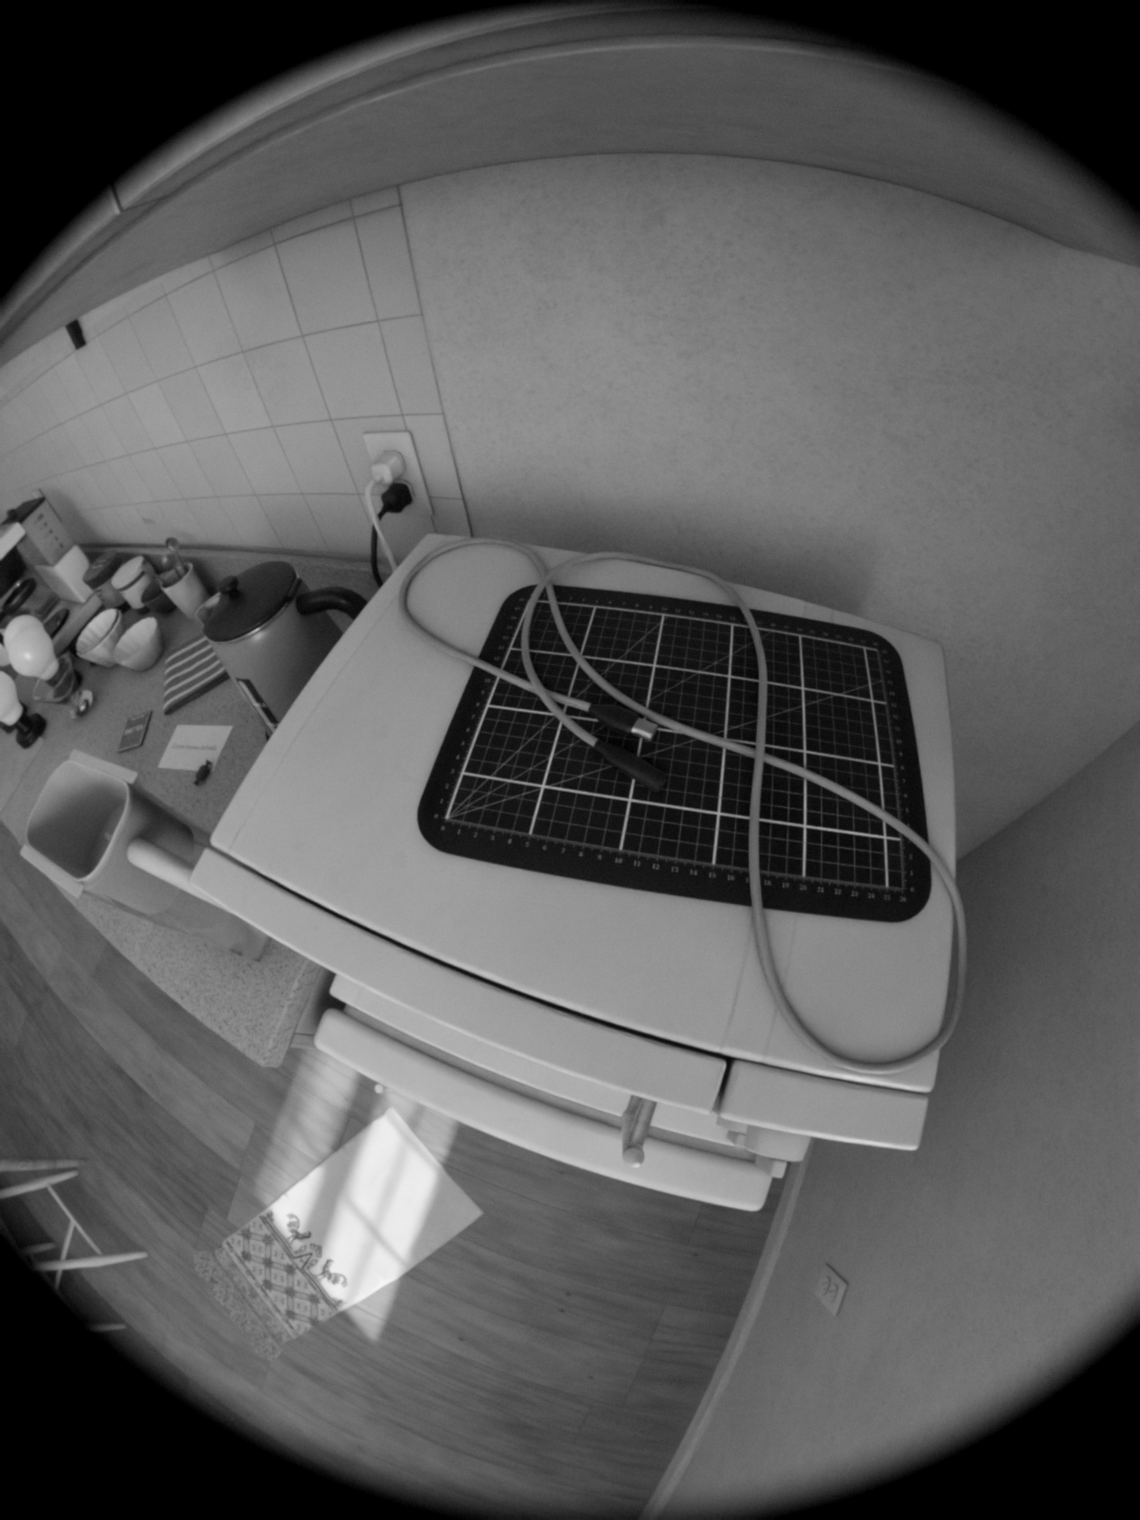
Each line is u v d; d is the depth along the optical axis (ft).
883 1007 0.744
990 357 0.810
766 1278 2.714
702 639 1.139
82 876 0.993
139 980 4.048
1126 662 1.287
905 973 0.770
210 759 1.950
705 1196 1.254
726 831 0.905
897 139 0.253
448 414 1.445
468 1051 1.487
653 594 1.231
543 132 0.407
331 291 1.065
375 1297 2.727
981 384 0.877
